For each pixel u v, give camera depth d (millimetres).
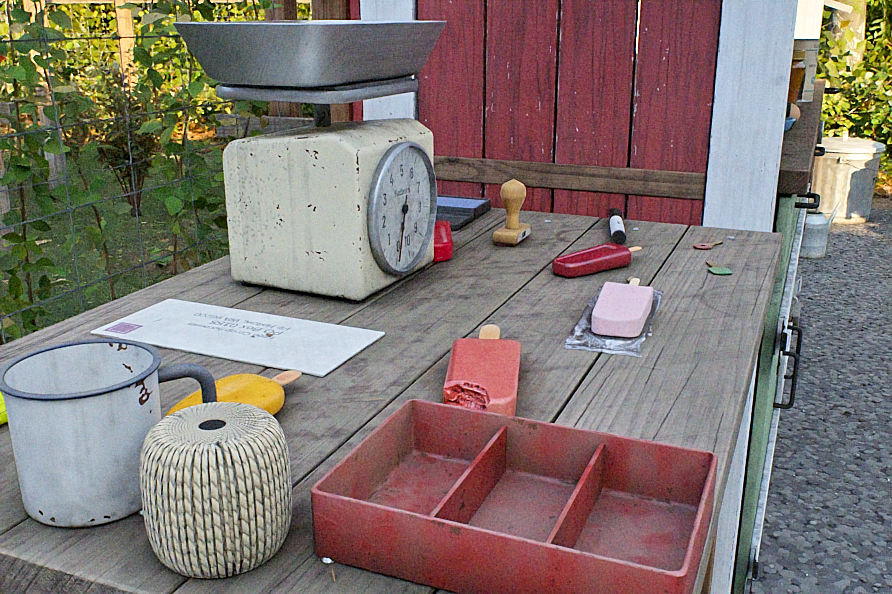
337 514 452
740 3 1148
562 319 830
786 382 2705
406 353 747
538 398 661
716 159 1214
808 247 4040
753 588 1740
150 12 2770
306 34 760
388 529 442
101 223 2701
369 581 449
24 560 469
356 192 831
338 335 780
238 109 3090
